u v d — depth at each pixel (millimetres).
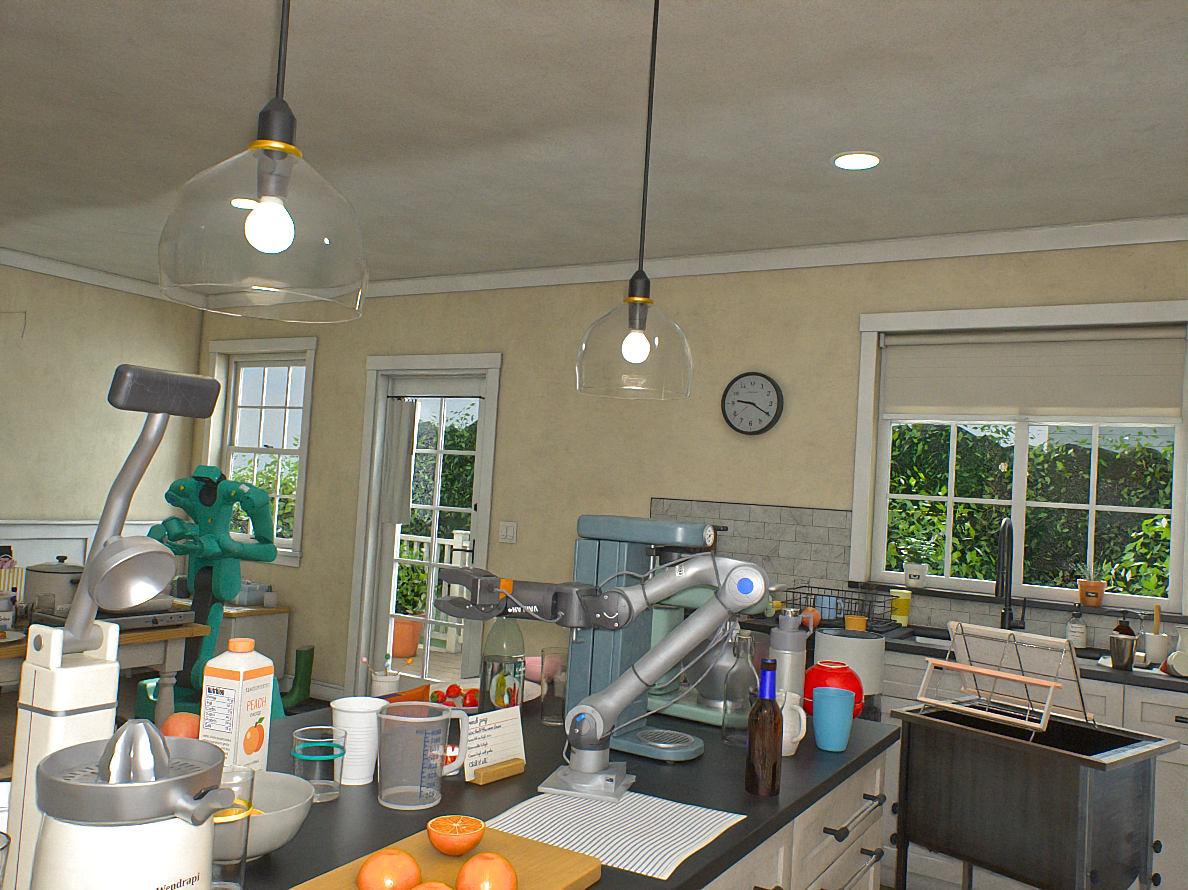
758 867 1557
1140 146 3041
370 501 5841
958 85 2681
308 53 2734
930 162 3285
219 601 4598
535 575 5182
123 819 877
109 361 6221
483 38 2572
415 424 5732
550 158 3477
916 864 3497
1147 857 2625
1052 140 3032
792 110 2918
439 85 2896
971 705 2997
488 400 5404
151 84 3034
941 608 4086
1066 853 2428
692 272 4801
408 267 5431
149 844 892
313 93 3019
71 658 1027
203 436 6701
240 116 3258
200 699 4598
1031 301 3990
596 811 1494
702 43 2522
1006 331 4123
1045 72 2573
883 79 2670
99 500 6194
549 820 1441
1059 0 2213
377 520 5884
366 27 2552
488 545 5359
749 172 3495
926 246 4195
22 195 4439
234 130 3398
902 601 4059
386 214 4359
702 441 4722
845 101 2830
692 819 1485
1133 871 2614
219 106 3181
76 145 3676
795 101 2851
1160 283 3755
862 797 2067
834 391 4396
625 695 1591
